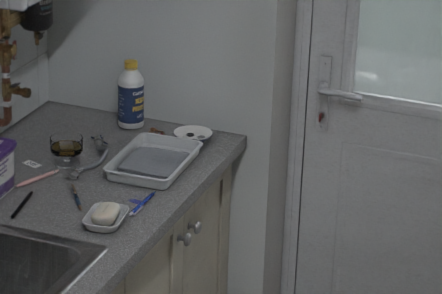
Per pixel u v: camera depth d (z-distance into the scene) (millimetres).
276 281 3639
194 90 3342
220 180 3311
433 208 3402
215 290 3465
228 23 3229
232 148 3247
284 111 3402
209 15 3240
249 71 3259
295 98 3433
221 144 3270
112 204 2824
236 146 3263
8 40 3131
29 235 2749
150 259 2927
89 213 2820
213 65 3292
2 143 2940
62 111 3452
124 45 3368
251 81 3268
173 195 2969
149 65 3363
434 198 3389
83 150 3204
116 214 2799
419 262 3481
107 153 3130
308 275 3637
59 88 3499
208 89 3325
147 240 2755
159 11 3289
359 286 3582
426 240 3447
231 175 3396
